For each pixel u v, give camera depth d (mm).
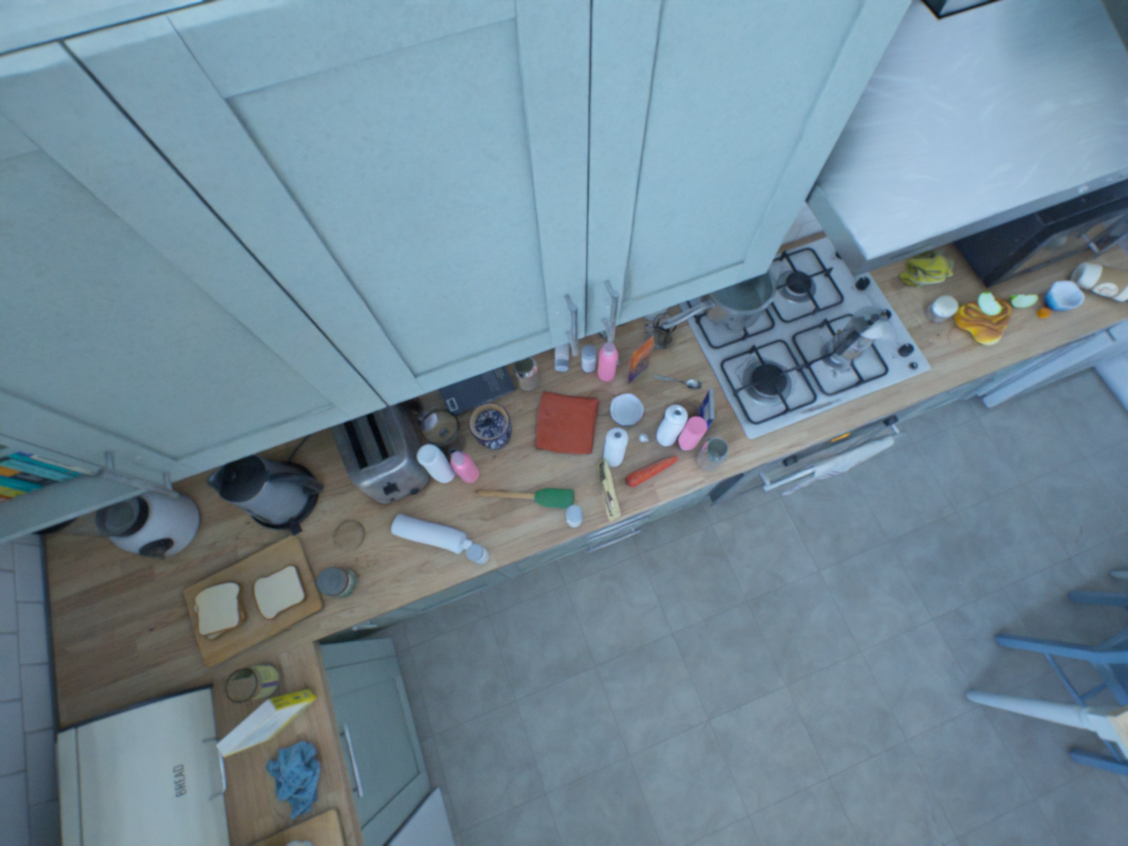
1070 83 884
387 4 453
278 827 1286
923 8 828
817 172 904
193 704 1314
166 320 680
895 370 1646
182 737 1265
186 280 637
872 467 2490
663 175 782
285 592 1424
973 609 2292
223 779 1269
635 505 1525
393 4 455
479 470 1559
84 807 1146
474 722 2166
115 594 1456
